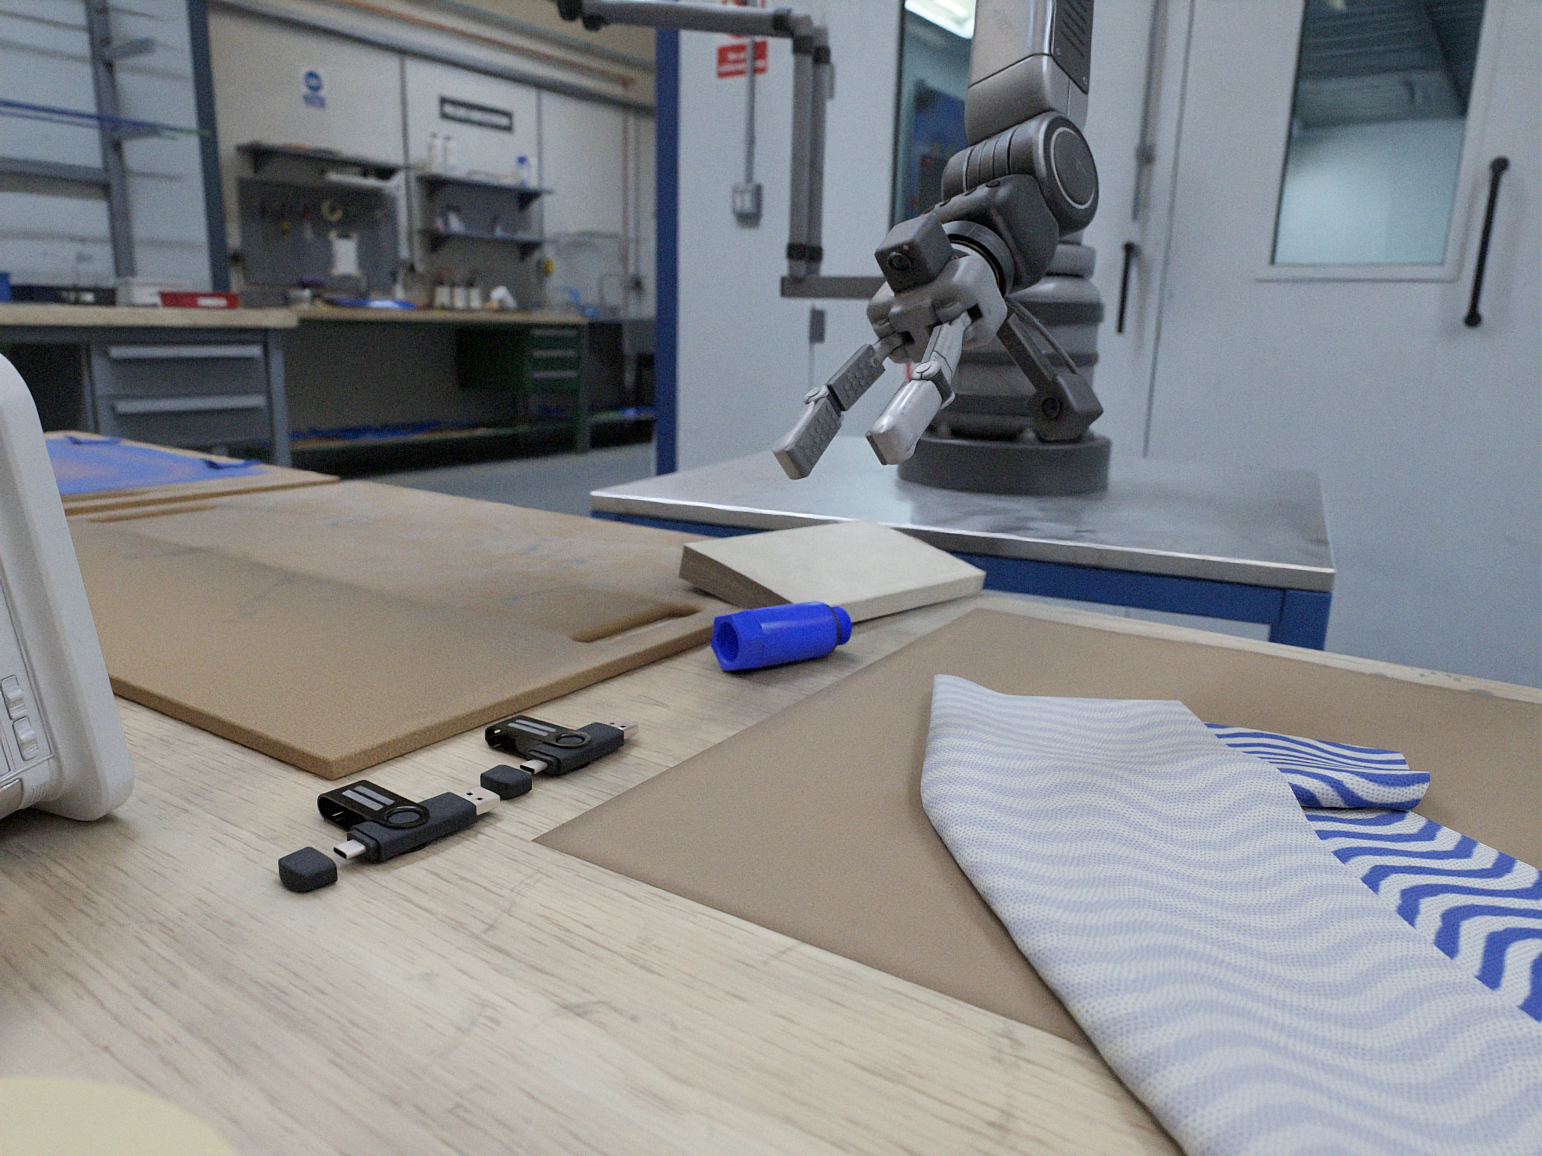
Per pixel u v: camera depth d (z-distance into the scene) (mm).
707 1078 258
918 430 423
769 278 3233
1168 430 2661
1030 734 466
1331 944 316
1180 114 2529
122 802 375
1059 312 969
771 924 324
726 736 469
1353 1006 287
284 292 5614
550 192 7374
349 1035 270
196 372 2795
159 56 3091
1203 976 294
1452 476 2343
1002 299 482
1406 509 2403
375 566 722
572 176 7818
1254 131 2441
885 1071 262
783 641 550
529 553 773
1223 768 414
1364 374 2403
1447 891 349
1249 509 948
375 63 6430
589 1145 236
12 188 2851
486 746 451
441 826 367
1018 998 291
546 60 7465
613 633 613
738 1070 261
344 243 6422
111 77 2959
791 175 1114
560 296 7448
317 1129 238
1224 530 845
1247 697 531
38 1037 266
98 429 2632
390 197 6625
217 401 2816
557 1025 275
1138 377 2679
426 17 6659
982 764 400
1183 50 2494
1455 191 2265
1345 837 385
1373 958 309
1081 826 375
